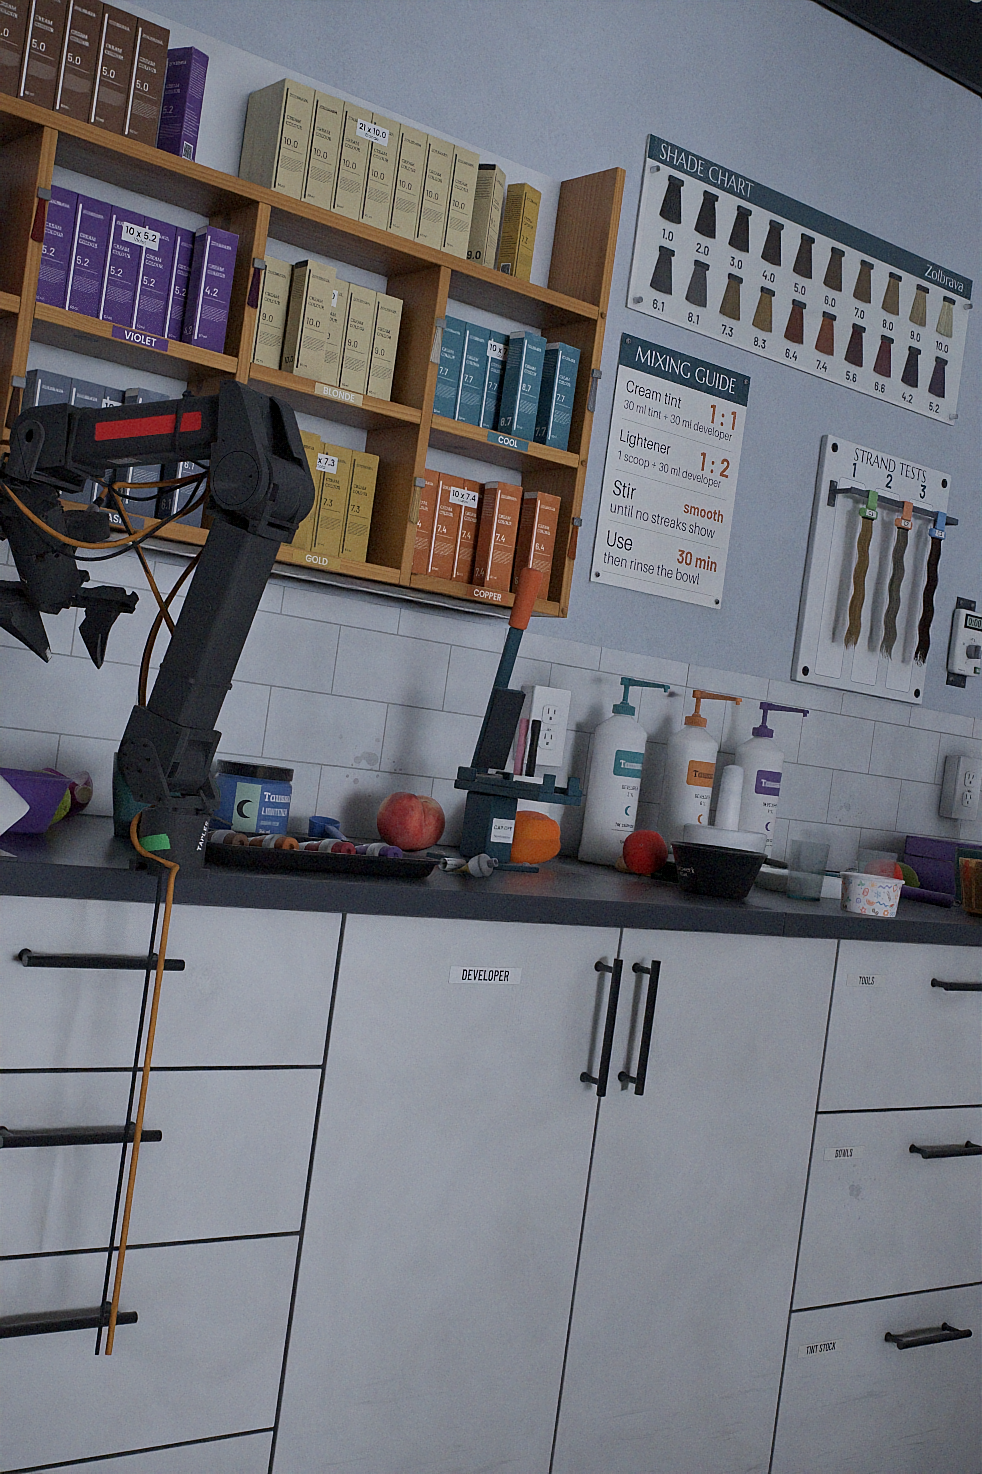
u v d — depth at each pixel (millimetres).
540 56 2626
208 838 1831
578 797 2204
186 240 2200
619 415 2773
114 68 2085
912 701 3273
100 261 2128
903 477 3207
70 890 1561
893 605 3139
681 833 2757
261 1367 1748
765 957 2174
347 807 2499
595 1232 2025
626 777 2659
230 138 2303
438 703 2587
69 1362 1614
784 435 3024
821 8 3001
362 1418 1832
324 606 2449
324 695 2460
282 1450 1772
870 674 3190
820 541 3077
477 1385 1929
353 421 2415
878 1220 2356
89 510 1797
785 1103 2218
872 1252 2353
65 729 2218
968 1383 2517
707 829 2534
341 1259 1800
